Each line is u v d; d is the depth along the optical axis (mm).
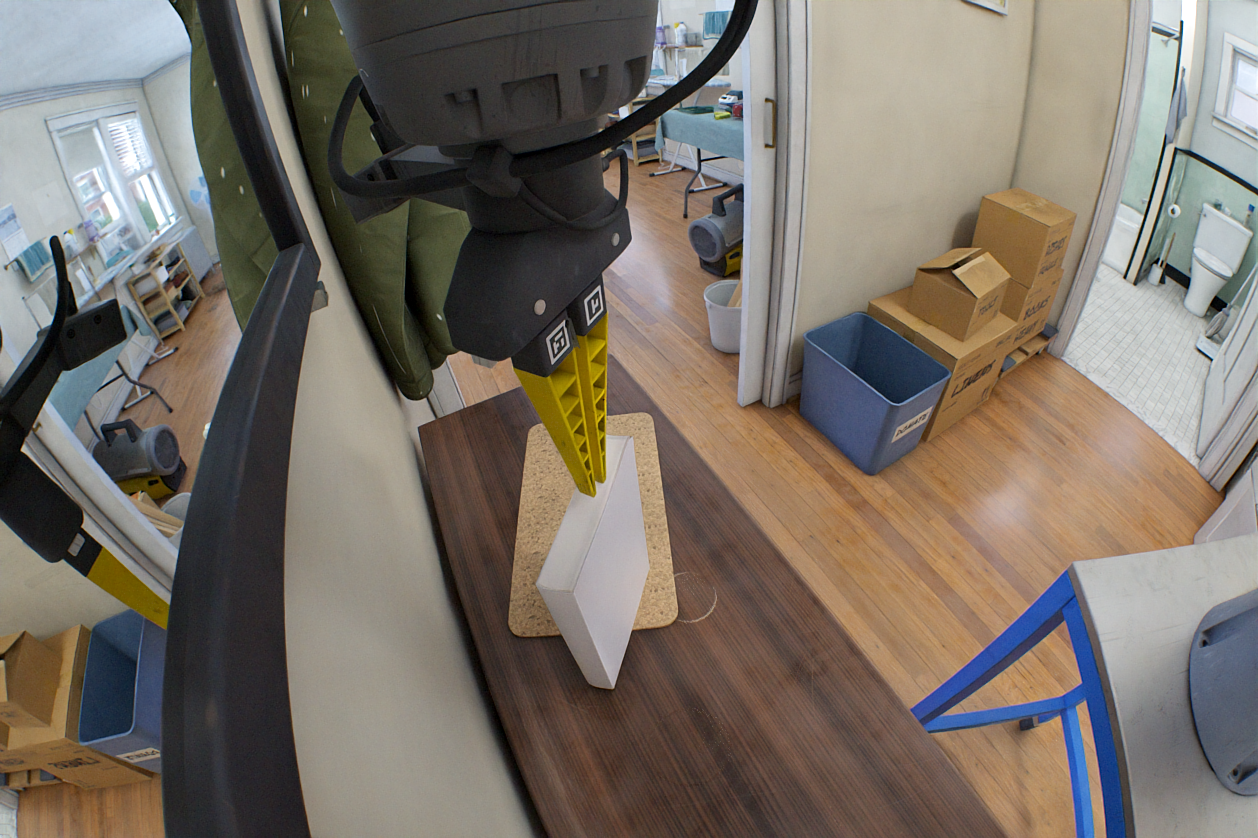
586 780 345
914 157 1389
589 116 132
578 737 374
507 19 96
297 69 400
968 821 262
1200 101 1497
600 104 128
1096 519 1218
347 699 184
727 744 357
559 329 209
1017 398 1685
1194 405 1468
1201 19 994
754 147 1187
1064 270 1652
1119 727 253
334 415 353
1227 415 1081
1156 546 1073
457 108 117
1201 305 1945
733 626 437
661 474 584
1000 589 1144
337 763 146
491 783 310
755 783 329
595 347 249
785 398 1796
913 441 1522
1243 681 173
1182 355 1741
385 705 219
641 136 4737
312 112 432
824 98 1125
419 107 116
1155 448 1358
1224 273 1652
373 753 178
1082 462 1397
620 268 2776
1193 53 1130
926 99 1257
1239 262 1659
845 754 333
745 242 1398
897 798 294
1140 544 1100
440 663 356
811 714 364
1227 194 1622
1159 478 1255
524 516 554
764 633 427
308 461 265
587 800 333
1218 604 274
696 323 2271
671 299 2455
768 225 1365
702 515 535
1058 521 1253
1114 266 2478
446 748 268
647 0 114
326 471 291
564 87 116
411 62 104
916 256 1702
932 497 1419
